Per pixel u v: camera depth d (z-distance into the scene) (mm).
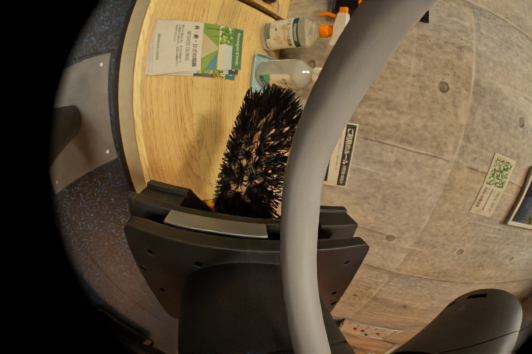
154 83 157
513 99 211
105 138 283
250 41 315
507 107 228
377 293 582
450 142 331
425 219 410
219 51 251
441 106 317
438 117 328
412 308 538
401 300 545
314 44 388
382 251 500
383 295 573
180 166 251
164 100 187
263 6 293
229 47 269
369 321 704
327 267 60
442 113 321
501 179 279
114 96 286
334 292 71
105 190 297
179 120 228
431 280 455
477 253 352
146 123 165
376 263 527
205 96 267
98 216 229
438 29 254
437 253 419
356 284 608
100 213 246
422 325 560
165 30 128
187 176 270
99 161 258
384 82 357
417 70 315
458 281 405
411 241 447
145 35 100
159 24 111
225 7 209
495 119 257
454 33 238
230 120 350
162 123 195
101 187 272
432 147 354
